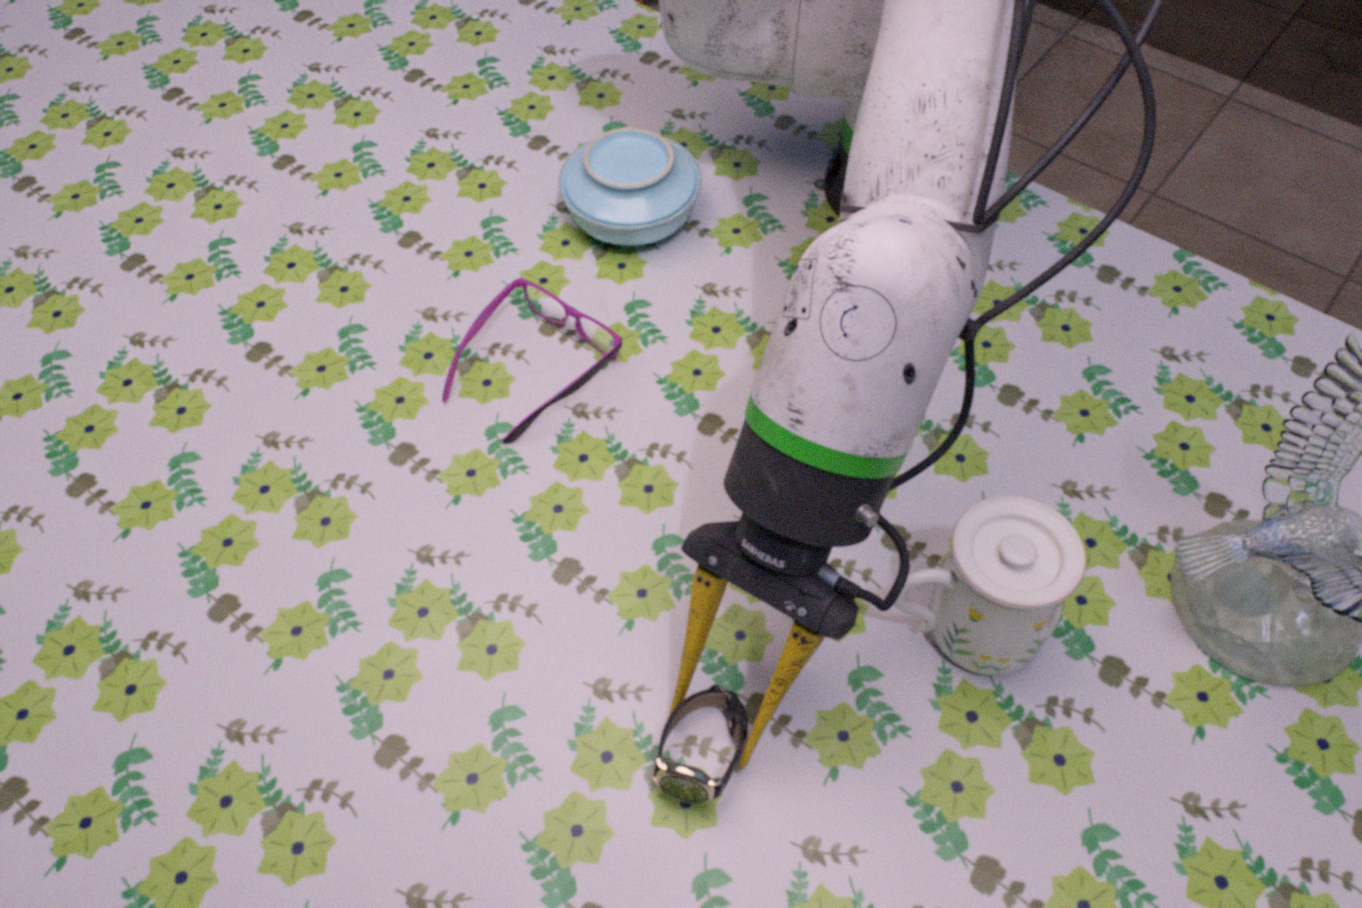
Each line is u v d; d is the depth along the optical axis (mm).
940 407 1006
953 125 716
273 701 850
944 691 847
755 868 774
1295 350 1039
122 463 981
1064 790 803
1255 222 2334
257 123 1250
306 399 1021
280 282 1107
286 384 1031
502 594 900
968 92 711
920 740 825
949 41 704
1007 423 994
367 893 768
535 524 939
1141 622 879
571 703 845
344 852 784
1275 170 2427
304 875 776
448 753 824
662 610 890
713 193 1176
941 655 865
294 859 782
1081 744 822
